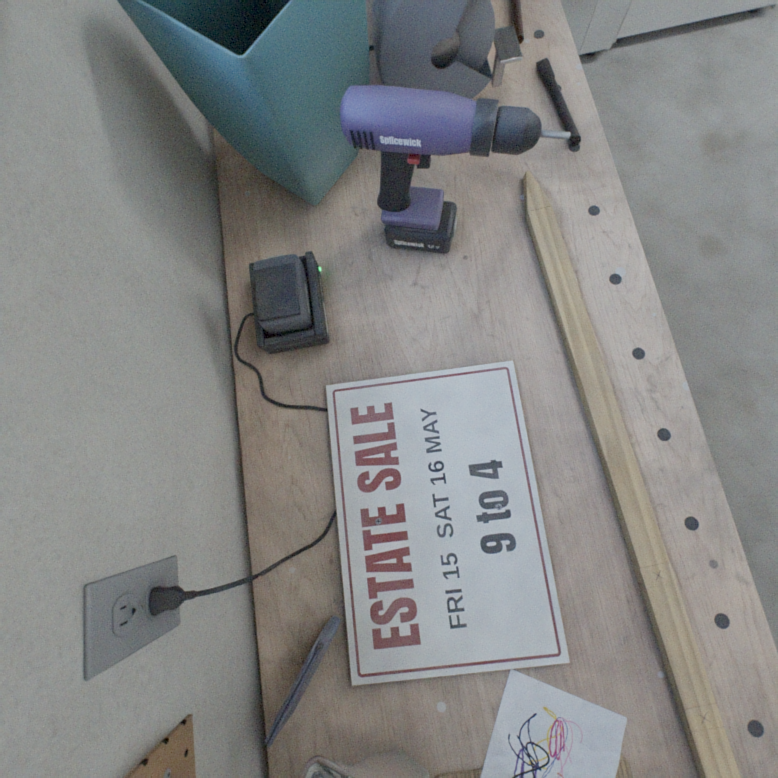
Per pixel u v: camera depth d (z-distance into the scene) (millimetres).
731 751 452
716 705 462
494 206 631
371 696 508
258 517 564
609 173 627
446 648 502
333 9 425
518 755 481
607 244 604
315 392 594
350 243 638
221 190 677
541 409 563
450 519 532
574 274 599
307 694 514
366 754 496
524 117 398
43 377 310
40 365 309
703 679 468
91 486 335
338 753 498
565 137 413
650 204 1556
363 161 667
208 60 406
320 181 605
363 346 602
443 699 501
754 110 1601
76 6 427
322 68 461
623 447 526
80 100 407
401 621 511
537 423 559
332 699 511
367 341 603
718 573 505
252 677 533
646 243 1525
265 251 647
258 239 653
